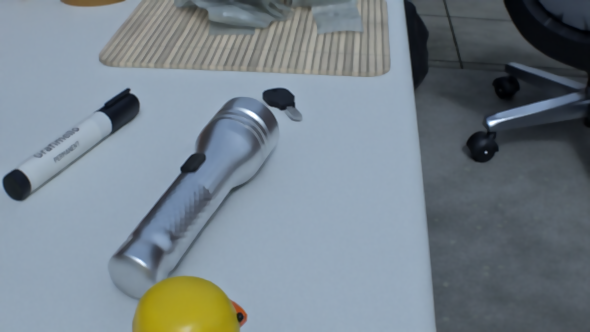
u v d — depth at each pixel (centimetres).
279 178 51.0
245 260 43.3
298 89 62.9
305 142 55.3
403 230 46.0
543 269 160.4
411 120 58.9
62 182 50.2
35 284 40.8
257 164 48.8
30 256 43.0
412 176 51.6
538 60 261.6
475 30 285.3
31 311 38.8
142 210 47.5
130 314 39.1
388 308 39.8
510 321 146.1
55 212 47.1
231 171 46.8
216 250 44.1
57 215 46.8
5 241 44.2
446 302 151.7
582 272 159.0
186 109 59.6
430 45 270.8
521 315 147.6
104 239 44.8
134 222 46.4
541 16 179.0
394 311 39.6
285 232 45.8
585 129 217.1
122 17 77.9
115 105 56.0
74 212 47.1
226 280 41.8
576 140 211.2
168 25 74.5
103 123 54.4
